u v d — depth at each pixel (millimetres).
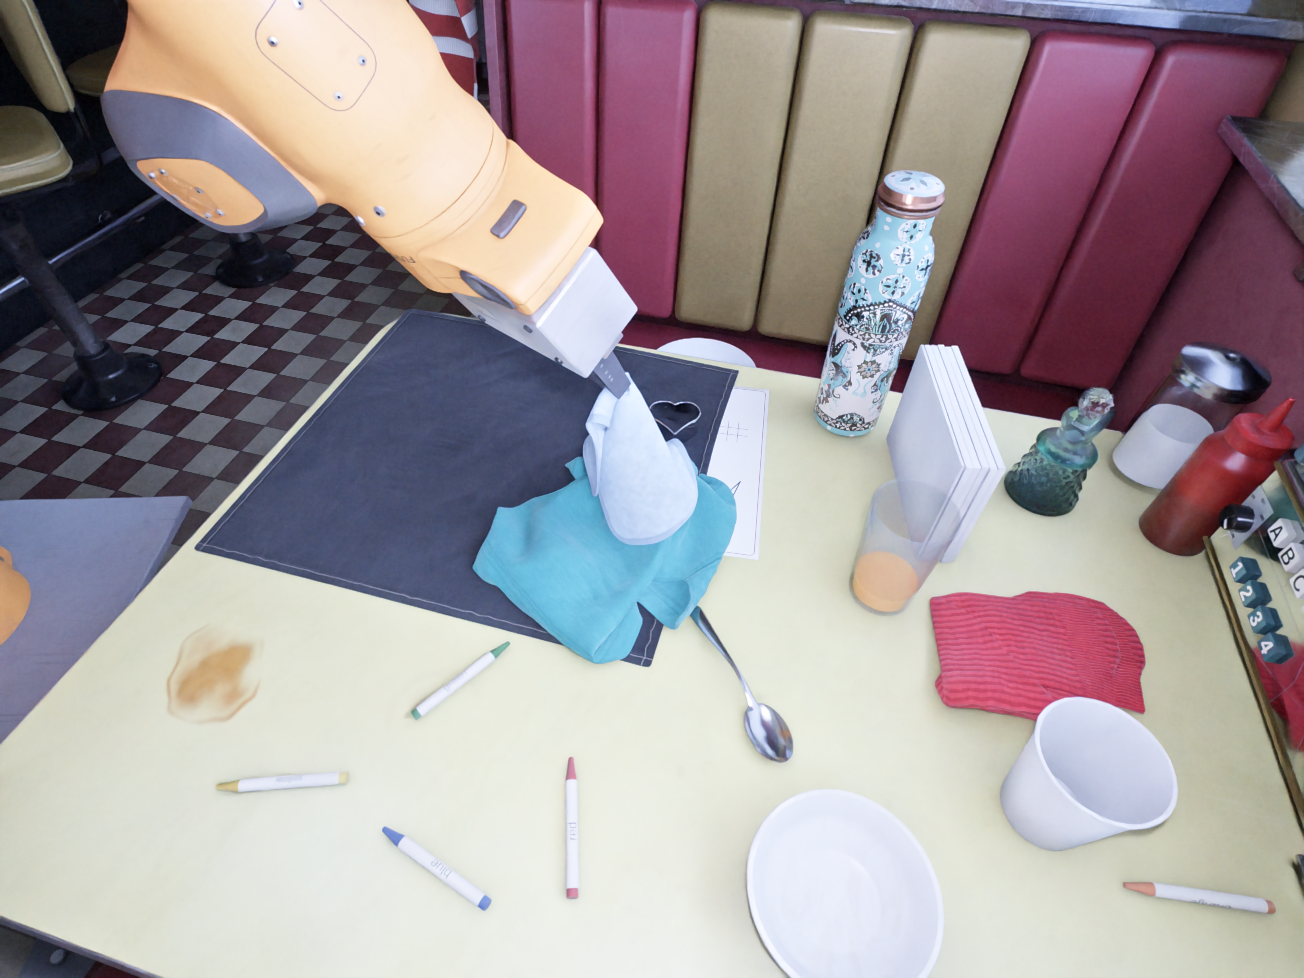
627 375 539
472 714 542
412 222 337
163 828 483
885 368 691
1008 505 697
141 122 311
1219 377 619
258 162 315
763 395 808
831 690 560
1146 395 1075
